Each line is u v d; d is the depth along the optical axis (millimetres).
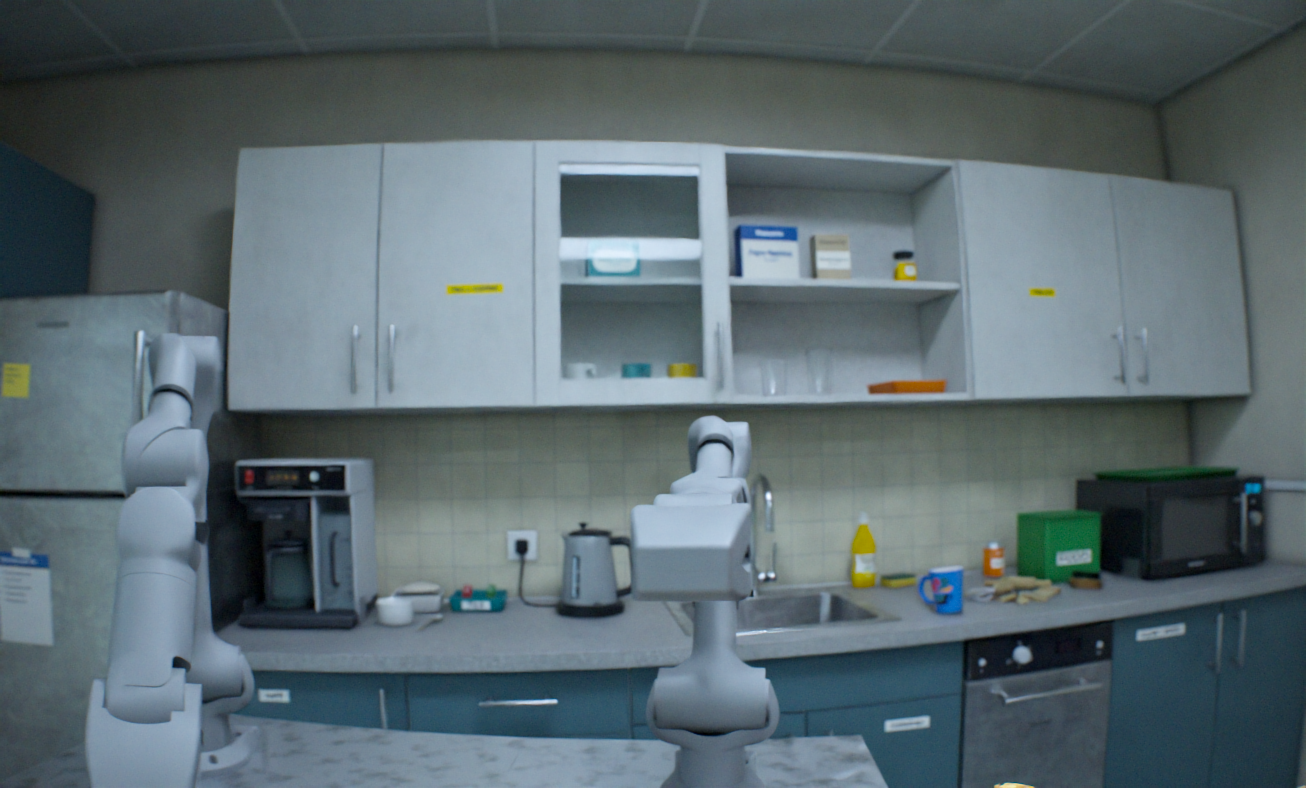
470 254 2058
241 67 2329
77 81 2256
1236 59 2284
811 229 2504
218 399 1921
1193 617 1981
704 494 603
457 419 2351
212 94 2314
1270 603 2020
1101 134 2685
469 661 1712
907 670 1869
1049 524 2239
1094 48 2339
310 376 1992
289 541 1976
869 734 1849
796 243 2293
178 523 596
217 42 2206
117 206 2259
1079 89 2667
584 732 1770
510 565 2346
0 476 1559
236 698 812
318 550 1968
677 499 596
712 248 2135
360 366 2009
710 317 2124
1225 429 2480
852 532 2475
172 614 560
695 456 914
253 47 2269
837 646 1812
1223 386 2324
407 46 2375
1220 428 2505
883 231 2534
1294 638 2029
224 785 756
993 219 2243
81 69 2230
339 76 2367
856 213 2526
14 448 1567
